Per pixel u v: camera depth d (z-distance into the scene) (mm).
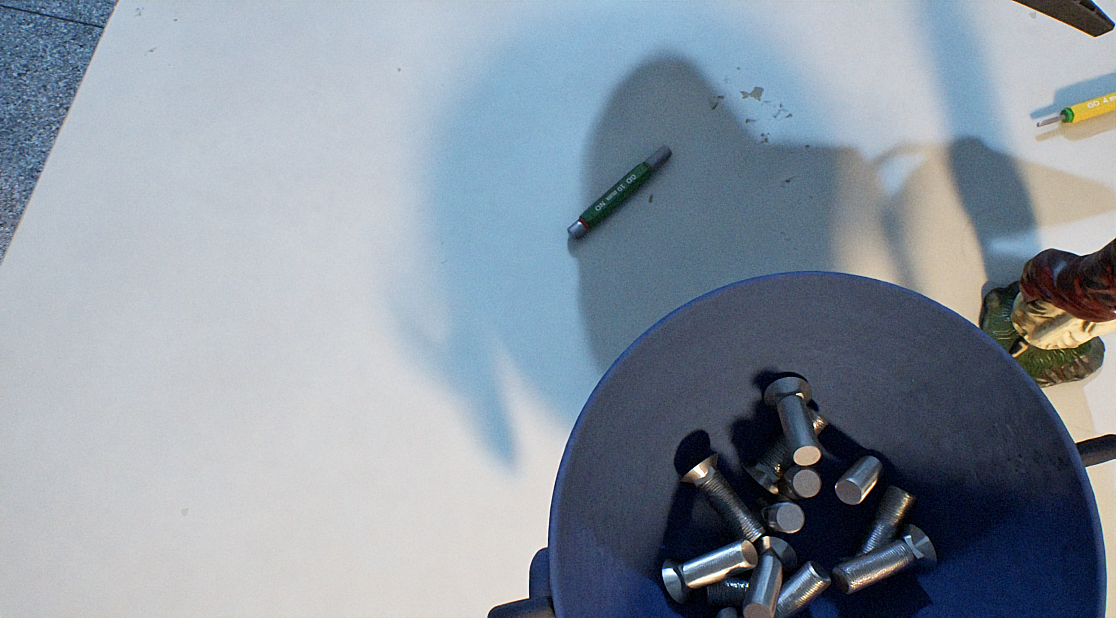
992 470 435
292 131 640
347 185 626
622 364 418
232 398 586
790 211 603
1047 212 593
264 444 576
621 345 582
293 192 626
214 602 549
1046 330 528
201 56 662
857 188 605
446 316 594
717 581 455
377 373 585
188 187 632
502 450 567
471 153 628
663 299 590
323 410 580
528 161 624
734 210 605
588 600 417
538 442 567
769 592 431
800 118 622
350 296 602
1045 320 527
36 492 574
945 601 445
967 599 437
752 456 500
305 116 643
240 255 615
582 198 614
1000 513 432
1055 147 606
